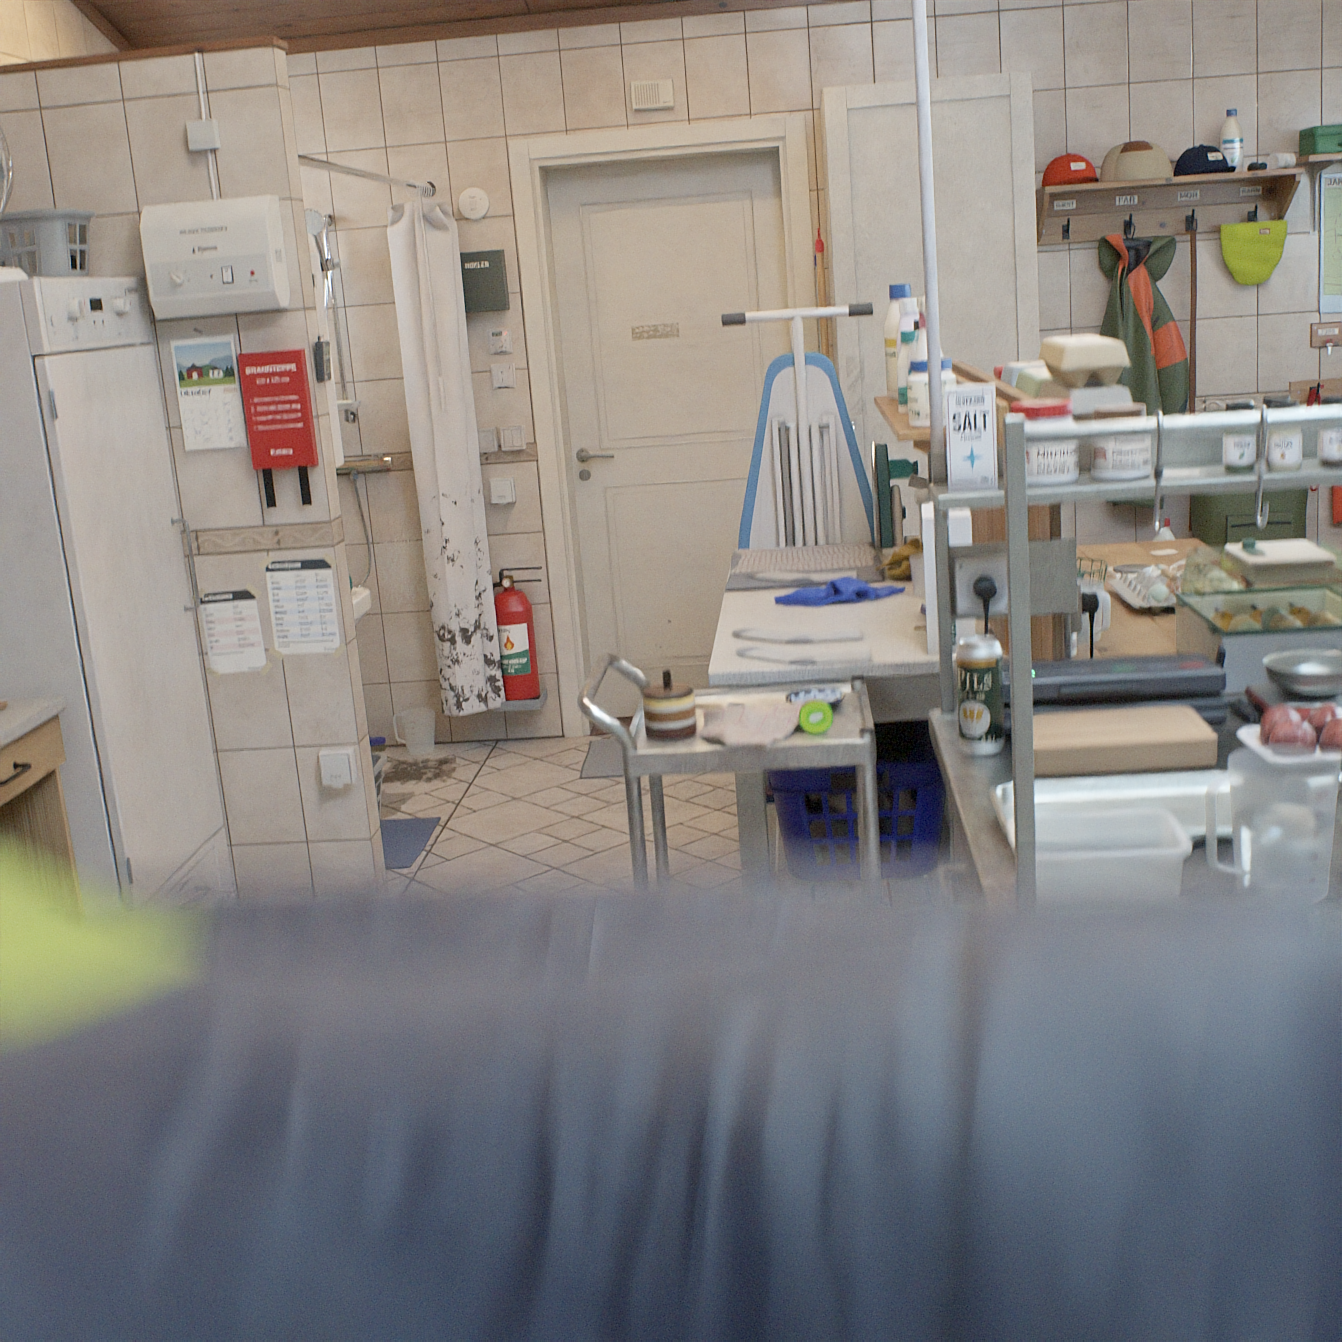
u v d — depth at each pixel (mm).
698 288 5713
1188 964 136
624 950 170
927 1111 121
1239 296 5409
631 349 5780
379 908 226
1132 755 2235
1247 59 5230
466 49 5398
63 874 3589
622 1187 115
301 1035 127
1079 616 2682
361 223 5559
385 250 5575
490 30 5363
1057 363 2581
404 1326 105
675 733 2640
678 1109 121
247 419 3939
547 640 5865
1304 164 5263
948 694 2581
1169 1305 110
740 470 5858
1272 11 5190
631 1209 114
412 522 5797
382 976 182
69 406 3457
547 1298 108
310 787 4196
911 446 5070
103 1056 123
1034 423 2375
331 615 4080
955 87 4801
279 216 3841
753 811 3003
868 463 5092
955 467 2409
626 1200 114
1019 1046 127
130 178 3858
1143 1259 112
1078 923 145
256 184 3841
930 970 137
